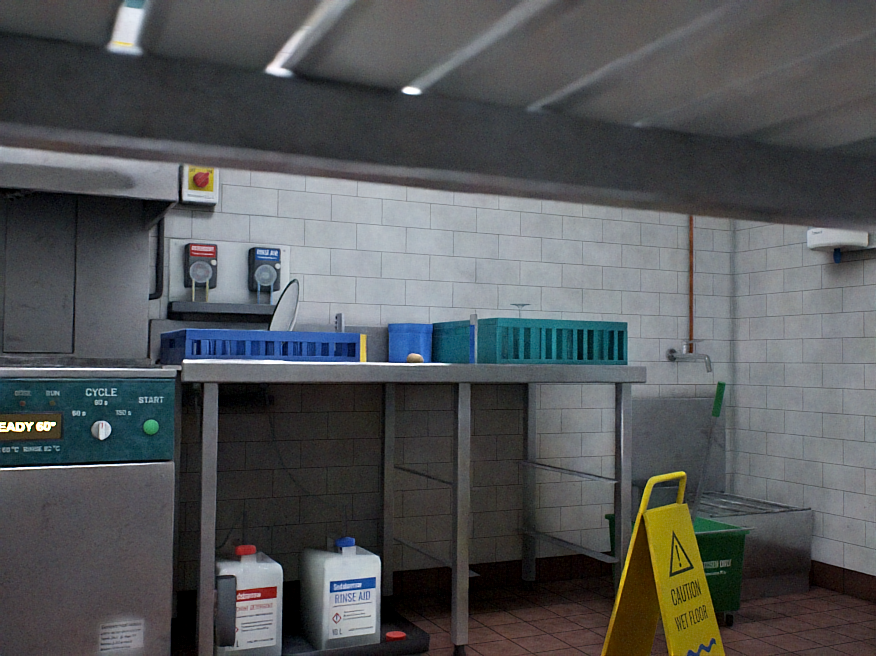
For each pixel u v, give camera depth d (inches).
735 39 10.77
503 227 141.88
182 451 120.35
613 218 150.72
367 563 108.36
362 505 130.70
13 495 84.14
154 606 89.09
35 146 11.43
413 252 135.29
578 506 146.11
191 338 95.60
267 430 125.22
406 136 12.94
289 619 117.22
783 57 11.37
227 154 11.93
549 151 13.94
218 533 121.99
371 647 104.64
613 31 10.55
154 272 119.54
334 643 106.16
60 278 108.55
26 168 85.63
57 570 85.52
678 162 14.99
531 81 12.46
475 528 138.22
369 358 130.37
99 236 110.98
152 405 89.50
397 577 132.54
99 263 110.89
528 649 109.55
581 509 146.34
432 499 135.36
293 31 10.67
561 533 144.62
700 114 14.04
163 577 89.53
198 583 94.11
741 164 15.56
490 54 11.61
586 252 148.26
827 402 141.77
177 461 116.34
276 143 12.14
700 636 91.84
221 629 94.23
